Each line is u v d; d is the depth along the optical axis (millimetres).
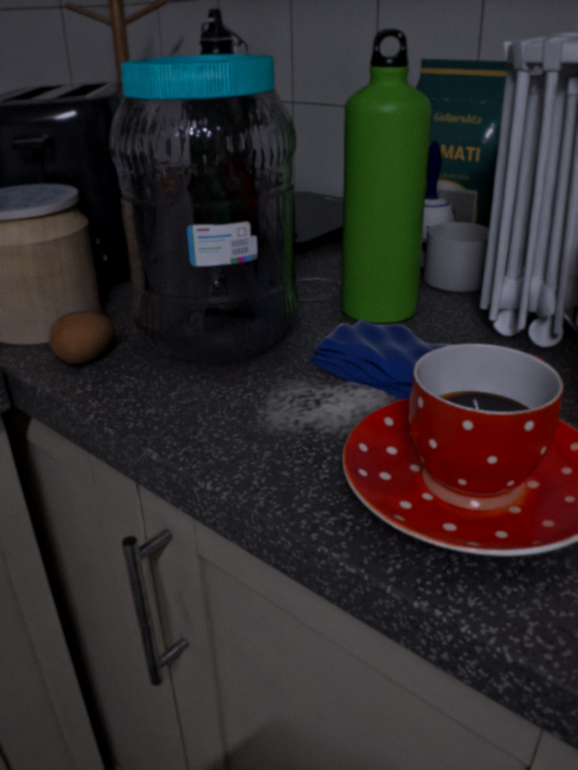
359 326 555
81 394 514
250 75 460
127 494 547
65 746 798
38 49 1091
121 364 557
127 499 551
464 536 345
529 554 351
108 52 1191
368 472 394
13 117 635
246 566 466
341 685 456
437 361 393
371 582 341
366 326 552
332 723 485
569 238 504
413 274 604
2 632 672
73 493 640
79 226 586
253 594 486
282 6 949
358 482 376
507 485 357
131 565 497
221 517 413
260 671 527
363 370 515
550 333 557
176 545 524
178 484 433
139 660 685
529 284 533
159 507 518
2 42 1042
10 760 733
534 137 512
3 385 556
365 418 431
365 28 878
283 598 450
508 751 359
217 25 649
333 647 444
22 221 550
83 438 503
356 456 402
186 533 505
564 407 480
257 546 399
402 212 566
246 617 507
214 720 616
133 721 805
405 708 417
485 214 768
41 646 711
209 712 616
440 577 339
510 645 300
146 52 1168
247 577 471
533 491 382
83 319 544
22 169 653
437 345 524
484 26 776
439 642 323
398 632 342
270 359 558
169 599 574
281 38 972
